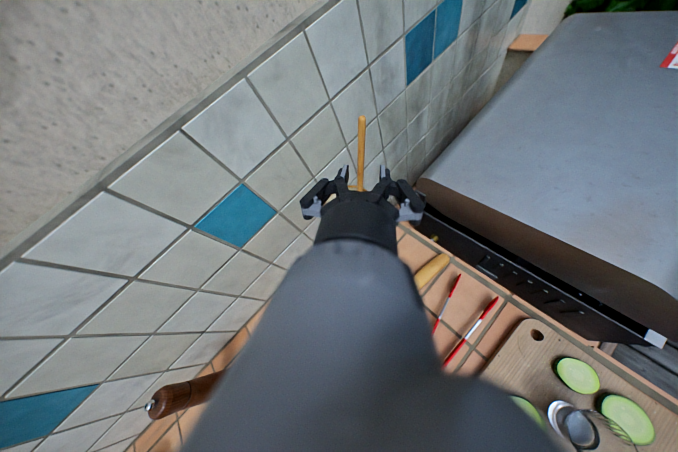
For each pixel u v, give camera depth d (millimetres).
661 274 247
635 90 366
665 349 836
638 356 849
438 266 413
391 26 335
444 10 398
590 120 365
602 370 287
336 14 268
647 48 399
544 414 284
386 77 388
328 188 255
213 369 478
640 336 322
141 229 247
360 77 347
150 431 454
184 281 326
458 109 690
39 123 177
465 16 451
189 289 342
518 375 309
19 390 250
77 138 196
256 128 276
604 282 295
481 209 367
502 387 57
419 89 479
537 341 321
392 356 71
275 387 61
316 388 59
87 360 287
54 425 306
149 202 238
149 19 187
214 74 238
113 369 323
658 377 808
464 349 356
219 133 249
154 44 197
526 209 327
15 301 206
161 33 196
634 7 867
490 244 580
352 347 71
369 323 80
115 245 238
